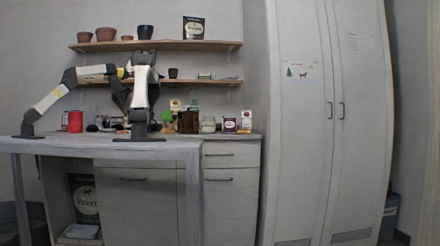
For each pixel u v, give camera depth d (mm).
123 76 1402
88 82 1575
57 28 1731
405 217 1487
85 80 1616
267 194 1322
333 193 1361
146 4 1794
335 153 1350
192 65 1848
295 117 1319
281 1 1290
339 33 1330
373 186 1389
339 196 1366
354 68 1345
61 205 1501
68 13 1734
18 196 1162
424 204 1340
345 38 1334
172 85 1803
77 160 1776
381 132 1378
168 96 1841
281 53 1300
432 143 1312
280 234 1341
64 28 1738
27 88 1729
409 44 1468
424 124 1387
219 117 1880
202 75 1715
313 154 1337
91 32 1763
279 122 1312
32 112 1014
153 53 1035
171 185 1353
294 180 1333
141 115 1008
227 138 1353
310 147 1334
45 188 1320
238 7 1861
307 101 1323
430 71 1314
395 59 1621
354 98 1351
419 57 1398
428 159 1336
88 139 1053
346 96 1345
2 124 1716
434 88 1293
